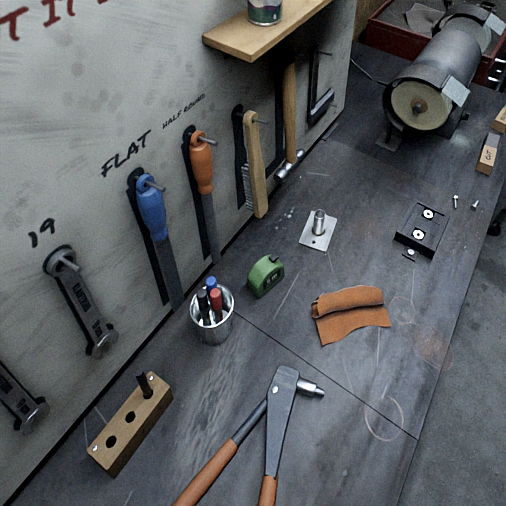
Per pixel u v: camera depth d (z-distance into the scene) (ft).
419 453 4.808
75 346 2.101
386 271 3.192
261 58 2.589
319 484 2.311
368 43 5.704
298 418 2.512
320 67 3.402
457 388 5.284
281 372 2.610
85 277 1.983
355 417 2.530
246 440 2.429
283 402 2.500
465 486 4.631
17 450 2.022
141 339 2.582
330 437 2.457
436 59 3.842
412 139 4.234
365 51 5.359
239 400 2.562
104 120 1.741
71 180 1.713
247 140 2.599
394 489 2.313
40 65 1.436
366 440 2.456
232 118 2.550
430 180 3.858
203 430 2.452
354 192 3.710
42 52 1.426
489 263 6.517
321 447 2.423
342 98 4.124
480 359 5.535
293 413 2.528
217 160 2.578
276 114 3.029
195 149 2.217
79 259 1.909
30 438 2.068
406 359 2.767
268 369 2.684
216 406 2.536
